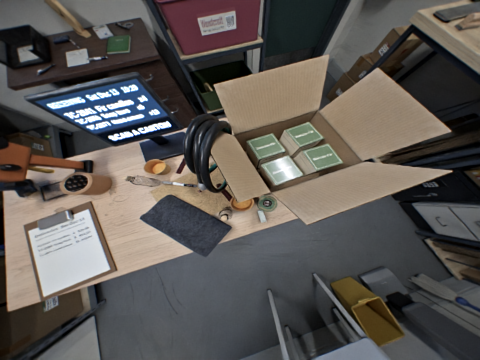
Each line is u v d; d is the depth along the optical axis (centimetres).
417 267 110.4
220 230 32.7
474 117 86.1
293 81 24.2
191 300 105.7
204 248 31.6
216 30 76.2
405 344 79.2
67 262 33.5
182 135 41.7
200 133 17.4
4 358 67.0
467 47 56.3
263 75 22.1
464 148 99.1
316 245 115.4
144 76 84.1
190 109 121.0
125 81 22.5
